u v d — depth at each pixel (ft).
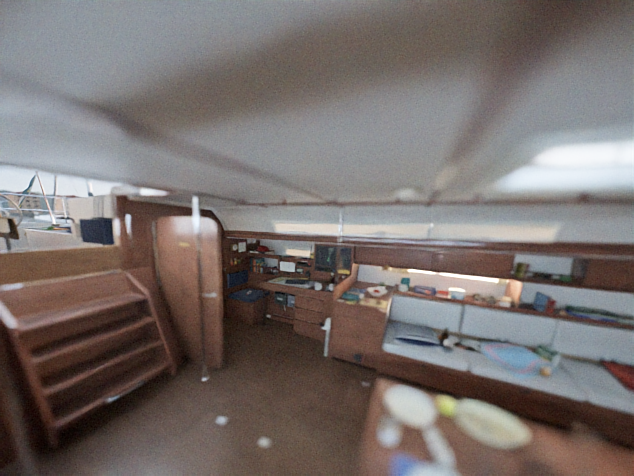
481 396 5.615
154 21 0.684
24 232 10.936
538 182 2.716
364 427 4.912
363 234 6.913
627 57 0.778
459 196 3.934
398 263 8.037
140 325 5.604
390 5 0.615
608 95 0.998
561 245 5.002
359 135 1.523
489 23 0.662
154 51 0.808
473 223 5.442
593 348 5.778
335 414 5.220
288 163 2.294
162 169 2.769
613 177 2.460
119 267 6.209
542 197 3.692
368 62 0.835
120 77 0.966
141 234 6.507
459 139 1.541
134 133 1.559
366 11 0.634
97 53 0.827
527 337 6.316
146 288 6.549
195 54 0.817
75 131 1.607
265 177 2.937
